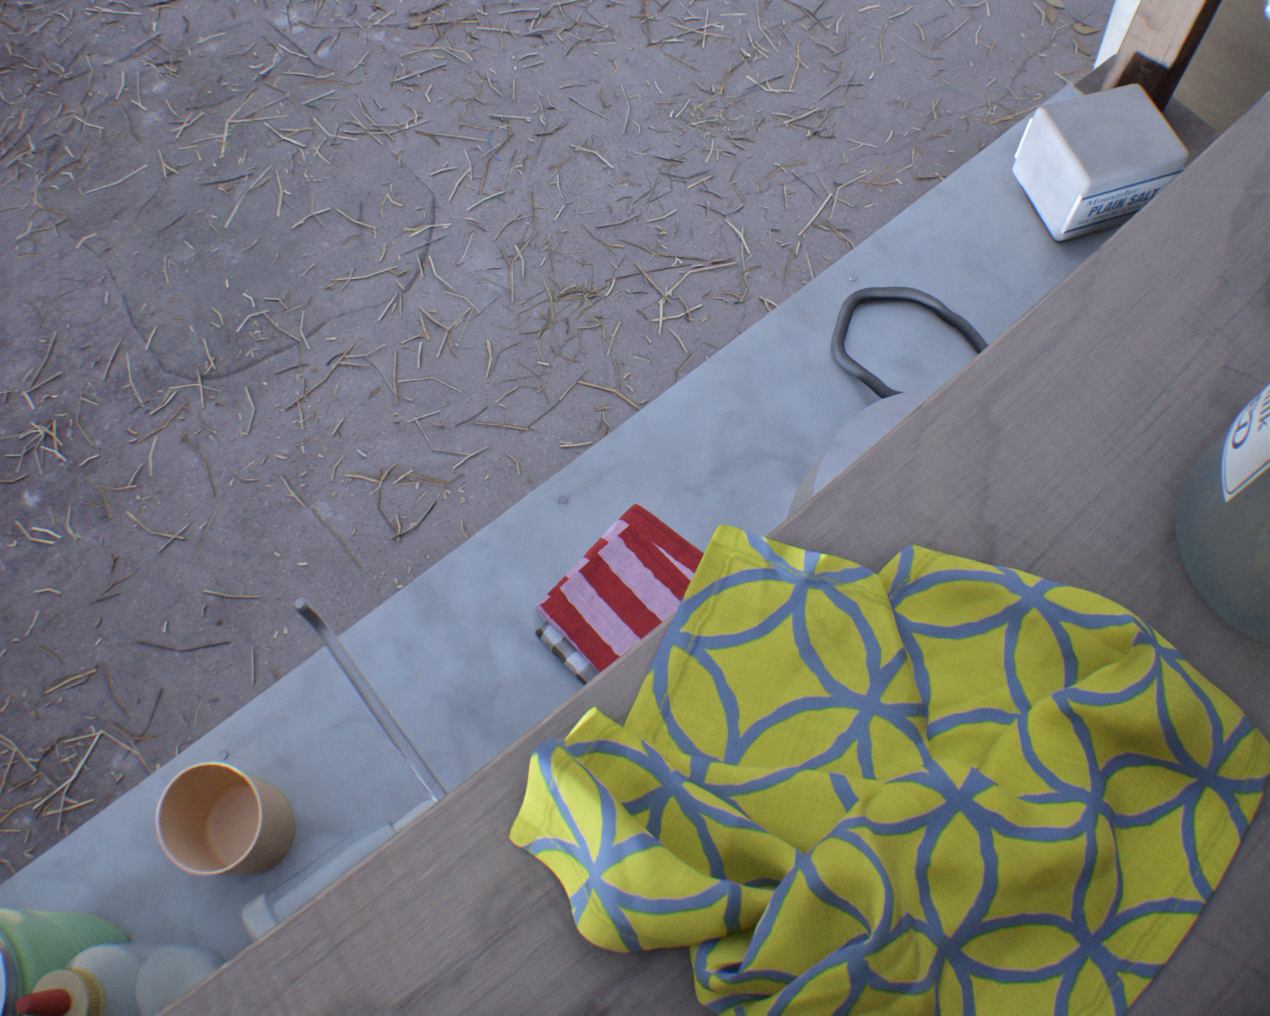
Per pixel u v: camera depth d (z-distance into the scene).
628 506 0.895
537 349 1.815
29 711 1.504
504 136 2.047
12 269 1.911
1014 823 0.322
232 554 1.636
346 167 2.015
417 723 0.806
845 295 0.995
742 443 0.922
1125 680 0.345
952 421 0.426
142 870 0.744
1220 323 0.447
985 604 0.379
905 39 2.171
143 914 0.728
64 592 1.600
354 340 1.827
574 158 2.018
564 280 1.883
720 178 1.992
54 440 1.730
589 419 1.750
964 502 0.409
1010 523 0.404
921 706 0.363
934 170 1.999
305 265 1.904
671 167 2.005
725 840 0.329
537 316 1.847
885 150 2.023
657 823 0.341
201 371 1.798
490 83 2.111
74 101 2.123
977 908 0.322
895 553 0.399
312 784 0.781
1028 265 1.011
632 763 0.347
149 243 1.935
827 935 0.309
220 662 1.550
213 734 0.799
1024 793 0.343
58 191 2.002
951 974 0.319
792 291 1.868
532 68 2.135
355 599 1.601
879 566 0.397
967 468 0.416
